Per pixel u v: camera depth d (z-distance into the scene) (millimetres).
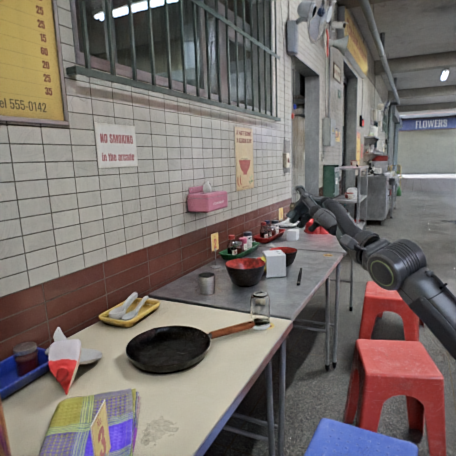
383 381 1343
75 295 1200
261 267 1498
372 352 1492
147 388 864
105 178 1288
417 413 1660
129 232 1413
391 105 12613
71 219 1169
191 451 671
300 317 2924
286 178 3086
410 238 5541
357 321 2818
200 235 1887
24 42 990
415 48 7424
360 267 4182
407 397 1648
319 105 3949
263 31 2413
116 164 1326
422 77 10265
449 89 11525
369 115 8010
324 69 4086
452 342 573
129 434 692
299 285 1533
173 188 1655
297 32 2902
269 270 1635
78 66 1110
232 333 1128
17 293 1019
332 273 4000
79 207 1195
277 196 2909
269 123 2668
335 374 2140
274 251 1697
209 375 910
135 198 1433
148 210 1507
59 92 1097
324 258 1929
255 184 2497
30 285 1054
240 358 984
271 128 2710
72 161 1160
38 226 1067
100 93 1246
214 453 1587
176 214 1687
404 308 2032
